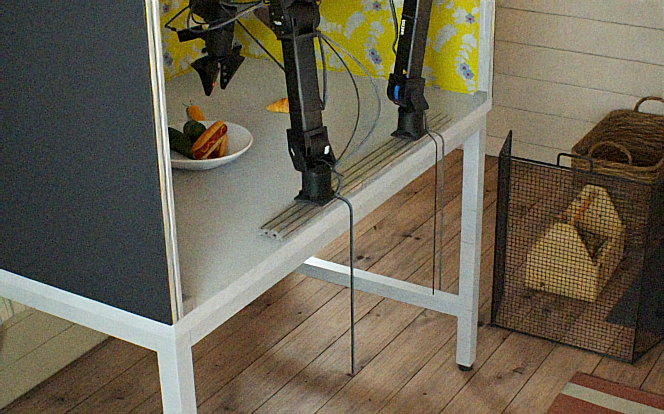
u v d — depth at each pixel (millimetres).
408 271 3822
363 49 3092
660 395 3080
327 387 3184
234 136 2646
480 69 2889
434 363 3287
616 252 3762
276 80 3103
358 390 3166
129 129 1772
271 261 2131
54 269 2003
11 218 2017
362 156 2576
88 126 1820
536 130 4610
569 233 3208
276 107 2851
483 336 3420
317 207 2274
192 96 2993
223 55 2434
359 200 2395
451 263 3869
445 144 2756
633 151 4337
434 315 3544
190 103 2874
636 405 3041
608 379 3180
